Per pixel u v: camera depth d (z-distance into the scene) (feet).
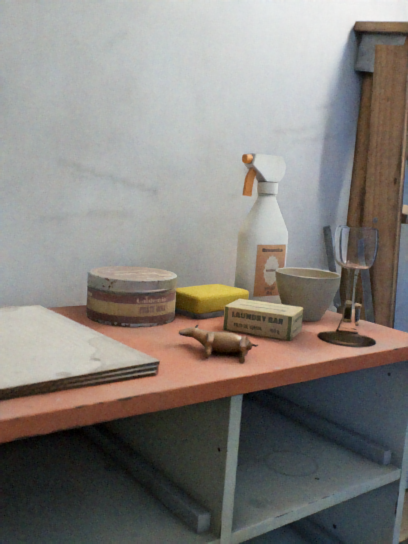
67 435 2.894
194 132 3.179
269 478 2.608
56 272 2.835
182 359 2.148
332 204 3.919
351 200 3.832
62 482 2.451
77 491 2.389
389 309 3.492
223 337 2.214
